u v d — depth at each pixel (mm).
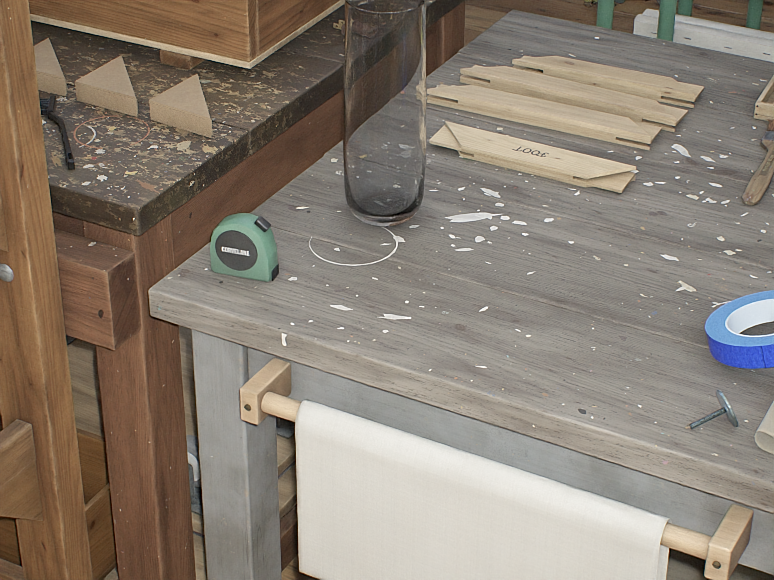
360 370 1646
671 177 1964
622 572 1564
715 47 2418
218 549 1924
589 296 1733
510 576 1637
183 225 1887
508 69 2189
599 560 1571
